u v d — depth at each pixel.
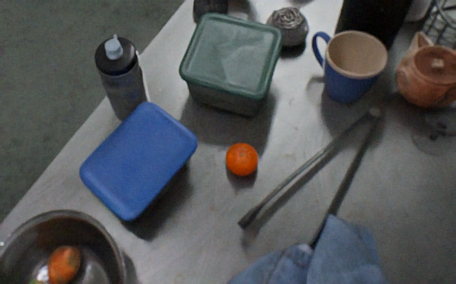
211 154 0.875
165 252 0.793
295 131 0.878
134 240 0.810
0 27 2.145
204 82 0.846
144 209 0.757
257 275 0.736
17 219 0.859
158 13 2.062
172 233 0.808
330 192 0.812
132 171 0.789
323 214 0.794
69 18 2.118
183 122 0.918
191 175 0.858
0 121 1.867
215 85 0.839
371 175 0.819
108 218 0.837
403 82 0.836
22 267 0.790
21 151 1.781
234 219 0.807
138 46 1.977
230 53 0.875
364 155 0.839
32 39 2.079
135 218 0.752
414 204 0.787
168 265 0.782
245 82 0.837
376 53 0.844
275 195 0.820
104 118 0.947
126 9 2.101
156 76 0.986
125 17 2.076
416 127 0.856
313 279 0.700
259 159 0.858
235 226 0.801
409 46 0.946
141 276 0.779
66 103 1.870
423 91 0.813
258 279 0.735
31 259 0.799
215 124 0.907
